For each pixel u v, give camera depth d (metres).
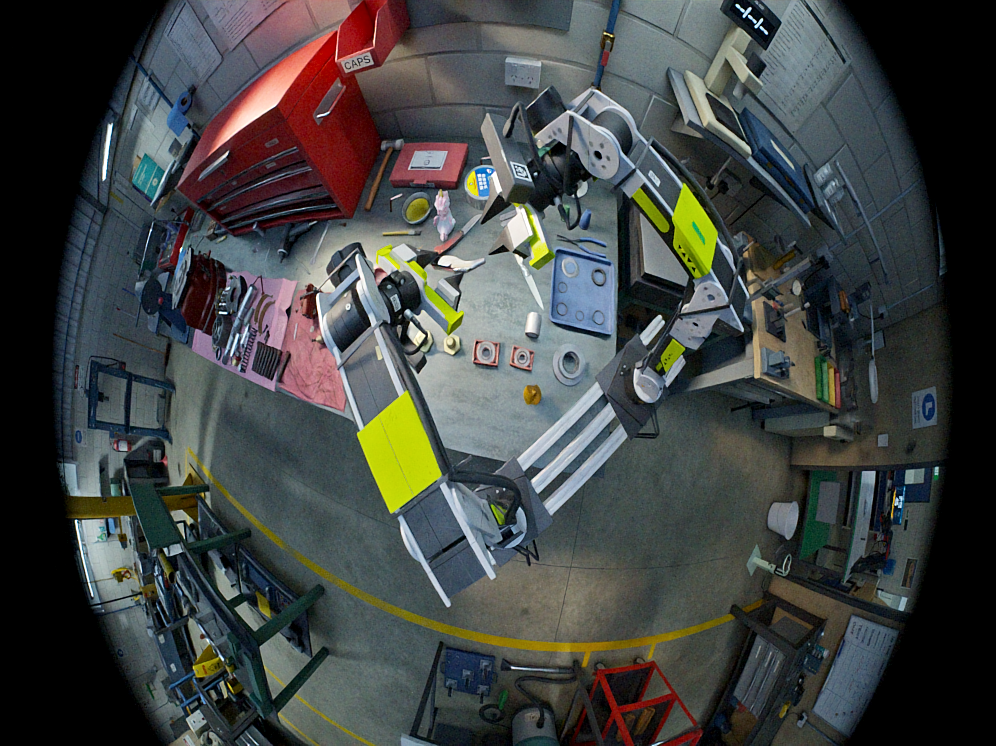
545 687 1.352
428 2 0.401
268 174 0.569
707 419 1.596
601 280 0.773
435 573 0.219
